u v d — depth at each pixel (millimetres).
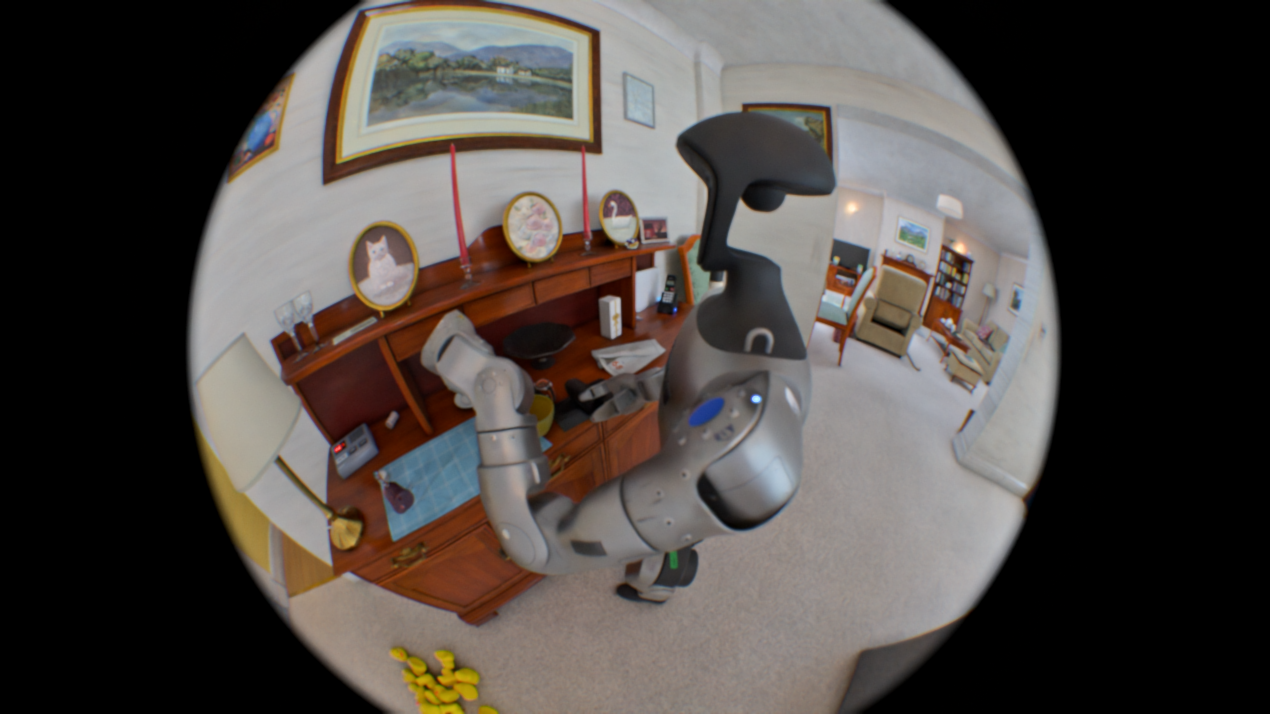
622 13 507
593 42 545
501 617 579
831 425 1414
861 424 1359
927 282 2605
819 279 1397
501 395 199
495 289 560
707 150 136
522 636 521
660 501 127
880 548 594
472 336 230
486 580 536
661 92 929
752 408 124
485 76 420
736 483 116
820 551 731
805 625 444
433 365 246
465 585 471
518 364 840
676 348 268
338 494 309
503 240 710
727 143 129
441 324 277
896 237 2891
